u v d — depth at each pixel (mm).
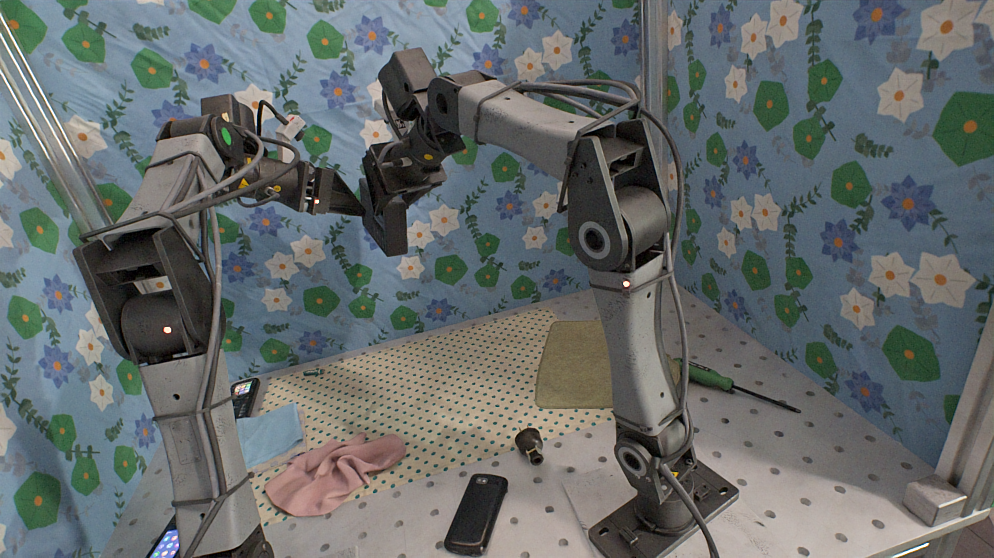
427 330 1128
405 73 610
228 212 924
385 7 850
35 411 661
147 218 446
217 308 470
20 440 627
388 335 1109
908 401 640
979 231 512
